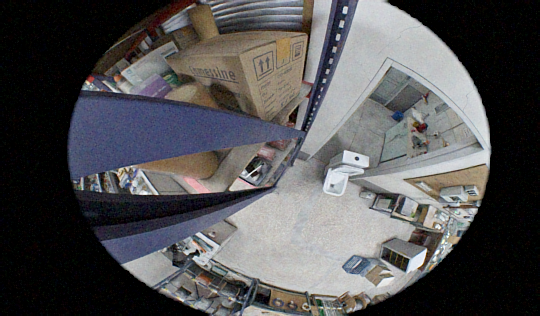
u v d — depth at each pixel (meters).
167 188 1.535
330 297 0.803
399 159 1.493
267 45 0.131
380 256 1.225
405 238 1.317
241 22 0.329
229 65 0.141
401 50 0.181
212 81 0.210
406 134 1.514
